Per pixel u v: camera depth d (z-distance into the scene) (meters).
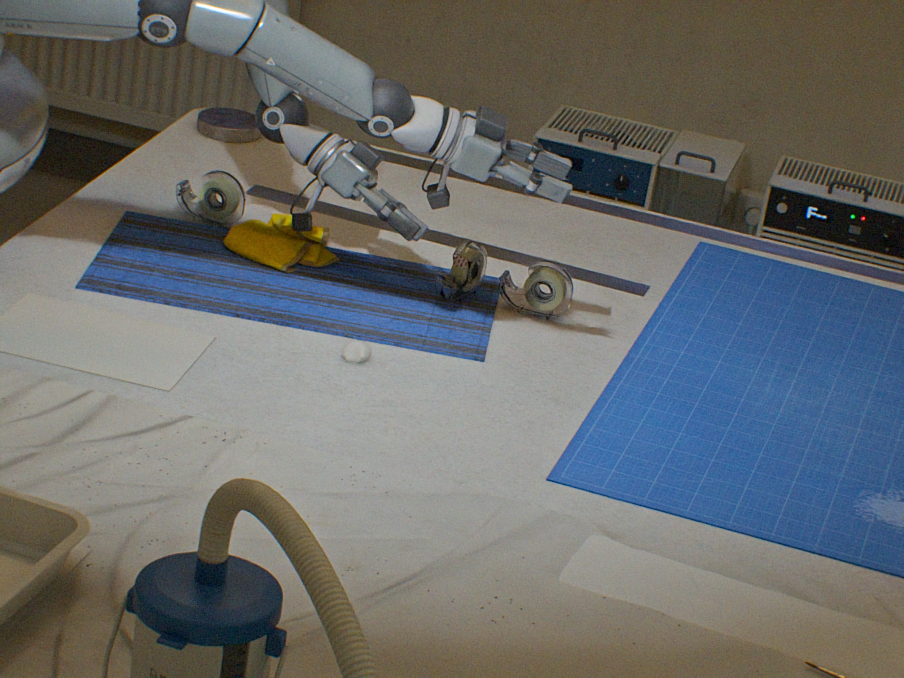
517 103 5.135
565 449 2.785
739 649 2.420
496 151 2.824
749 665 2.393
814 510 2.738
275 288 3.095
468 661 2.316
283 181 3.481
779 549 2.640
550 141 4.747
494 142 2.833
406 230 3.131
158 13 2.700
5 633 2.234
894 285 3.474
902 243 4.668
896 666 2.435
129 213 3.260
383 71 5.191
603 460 2.774
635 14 4.995
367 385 2.872
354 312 3.062
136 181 3.388
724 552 2.613
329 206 3.407
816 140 4.987
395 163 3.627
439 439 2.765
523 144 2.886
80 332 2.882
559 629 2.400
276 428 2.725
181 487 2.556
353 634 1.778
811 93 4.954
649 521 2.654
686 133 4.905
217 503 1.954
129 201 3.312
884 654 2.454
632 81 5.048
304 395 2.818
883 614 2.536
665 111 5.052
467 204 3.512
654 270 3.380
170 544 2.436
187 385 2.794
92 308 2.953
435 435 2.773
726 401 2.986
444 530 2.558
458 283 3.141
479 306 3.146
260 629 1.986
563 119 4.989
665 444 2.841
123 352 2.848
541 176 2.849
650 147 4.958
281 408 2.776
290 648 2.287
